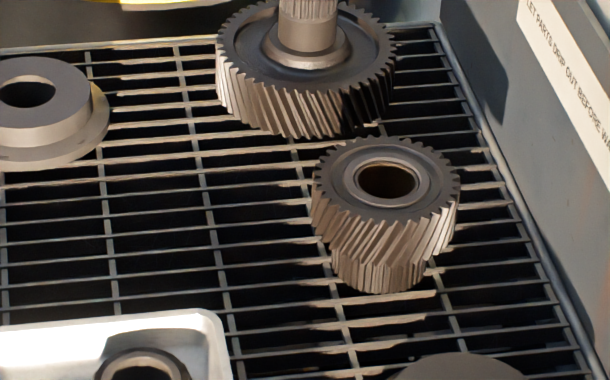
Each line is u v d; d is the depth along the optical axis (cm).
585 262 131.0
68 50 165.3
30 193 146.7
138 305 134.3
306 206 145.6
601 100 123.8
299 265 138.8
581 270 132.2
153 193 145.7
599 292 128.1
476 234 144.4
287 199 145.7
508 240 141.9
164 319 126.3
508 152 150.8
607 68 122.0
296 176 151.3
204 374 126.0
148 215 143.4
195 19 176.8
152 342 127.3
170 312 126.7
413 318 133.0
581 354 130.4
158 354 123.2
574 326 132.9
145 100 160.3
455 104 160.6
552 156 137.5
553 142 136.9
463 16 163.1
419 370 122.2
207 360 126.8
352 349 129.9
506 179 149.7
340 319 132.9
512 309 134.6
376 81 145.9
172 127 155.8
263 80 144.8
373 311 135.9
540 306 135.0
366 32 153.8
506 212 147.4
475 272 139.2
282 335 131.5
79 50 165.4
